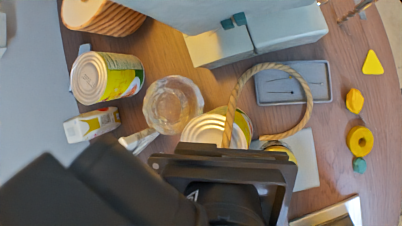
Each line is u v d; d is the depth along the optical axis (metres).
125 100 0.372
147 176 0.072
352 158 0.294
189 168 0.145
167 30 0.315
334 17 0.238
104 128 0.337
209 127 0.241
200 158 0.151
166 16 0.101
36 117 0.324
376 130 0.268
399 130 0.252
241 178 0.134
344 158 0.299
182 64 0.327
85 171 0.056
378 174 0.285
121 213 0.057
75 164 0.055
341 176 0.308
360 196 0.306
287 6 0.123
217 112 0.249
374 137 0.272
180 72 0.331
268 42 0.216
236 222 0.102
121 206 0.058
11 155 0.262
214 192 0.125
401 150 0.259
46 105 0.350
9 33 0.252
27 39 0.299
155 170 0.155
